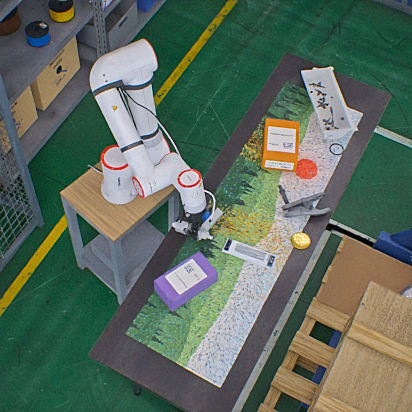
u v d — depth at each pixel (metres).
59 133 3.681
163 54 4.024
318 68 2.976
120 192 2.642
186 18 4.196
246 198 2.588
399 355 2.494
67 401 2.910
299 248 2.481
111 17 4.027
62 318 3.114
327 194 2.623
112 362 2.233
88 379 2.966
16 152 2.837
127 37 3.949
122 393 2.939
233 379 2.219
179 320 2.322
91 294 3.184
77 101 3.699
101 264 3.104
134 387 2.848
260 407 2.801
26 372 2.970
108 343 2.268
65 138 3.664
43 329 3.081
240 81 3.933
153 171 2.283
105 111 2.265
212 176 2.646
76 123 3.722
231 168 2.669
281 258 2.465
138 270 3.095
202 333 2.300
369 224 3.450
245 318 2.335
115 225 2.634
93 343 3.056
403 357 2.490
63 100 3.676
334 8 4.303
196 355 2.257
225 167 2.671
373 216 3.477
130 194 2.689
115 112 2.256
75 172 3.549
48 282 3.208
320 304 3.061
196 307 2.350
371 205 3.512
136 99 2.396
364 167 3.640
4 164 3.272
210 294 2.378
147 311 2.335
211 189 2.614
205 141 3.690
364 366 2.498
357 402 2.424
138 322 2.312
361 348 2.535
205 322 2.322
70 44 3.588
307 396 2.833
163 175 2.286
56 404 2.900
